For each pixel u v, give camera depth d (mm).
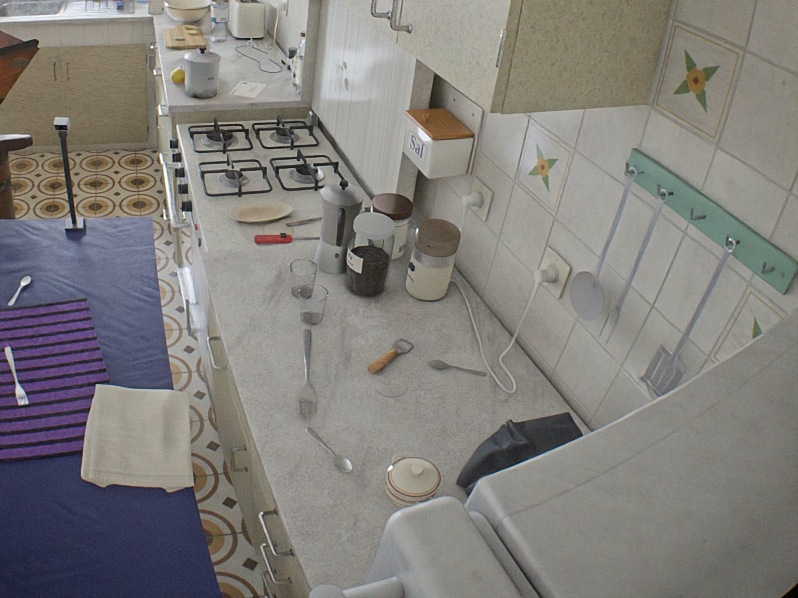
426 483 775
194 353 2151
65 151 1565
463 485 842
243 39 3066
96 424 1002
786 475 276
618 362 924
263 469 860
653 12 820
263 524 826
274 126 2316
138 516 827
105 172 3346
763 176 670
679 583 215
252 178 1926
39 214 2833
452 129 1373
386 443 933
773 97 654
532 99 792
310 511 777
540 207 1163
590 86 825
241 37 3060
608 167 979
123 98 3498
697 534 249
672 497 285
